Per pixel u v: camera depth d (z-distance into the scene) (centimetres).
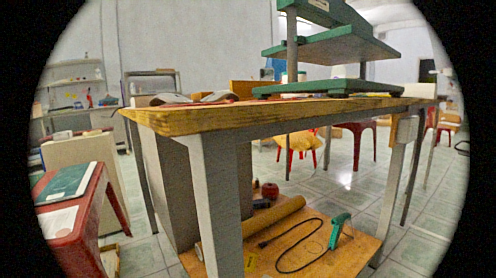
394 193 68.6
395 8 539.3
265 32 461.1
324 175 188.7
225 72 426.6
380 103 32.4
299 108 19.3
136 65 329.5
